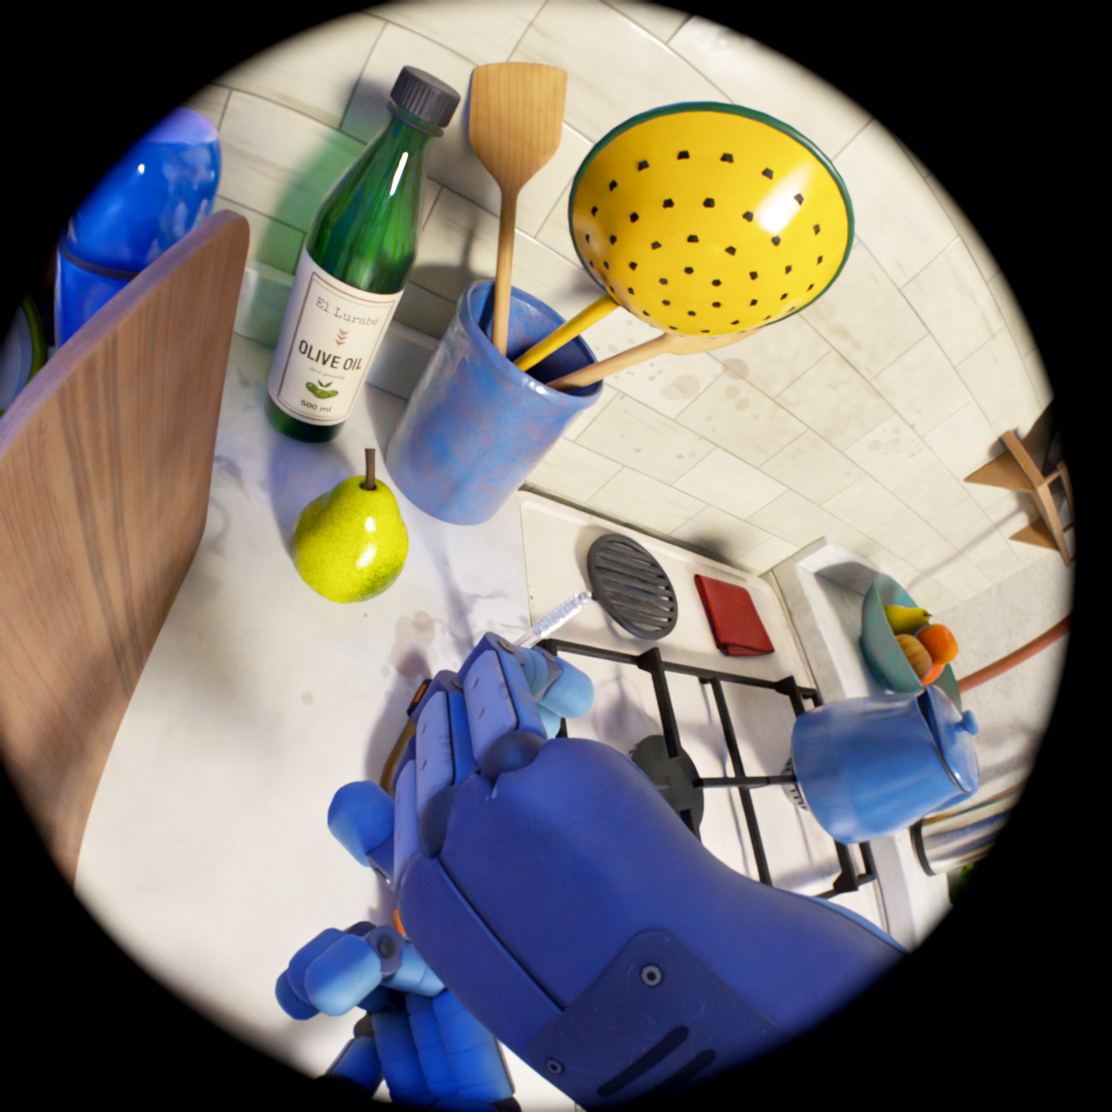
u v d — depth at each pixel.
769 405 0.492
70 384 0.080
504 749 0.082
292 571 0.296
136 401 0.114
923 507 0.662
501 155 0.276
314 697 0.265
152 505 0.158
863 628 0.689
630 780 0.076
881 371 0.459
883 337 0.425
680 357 0.439
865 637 0.684
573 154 0.299
